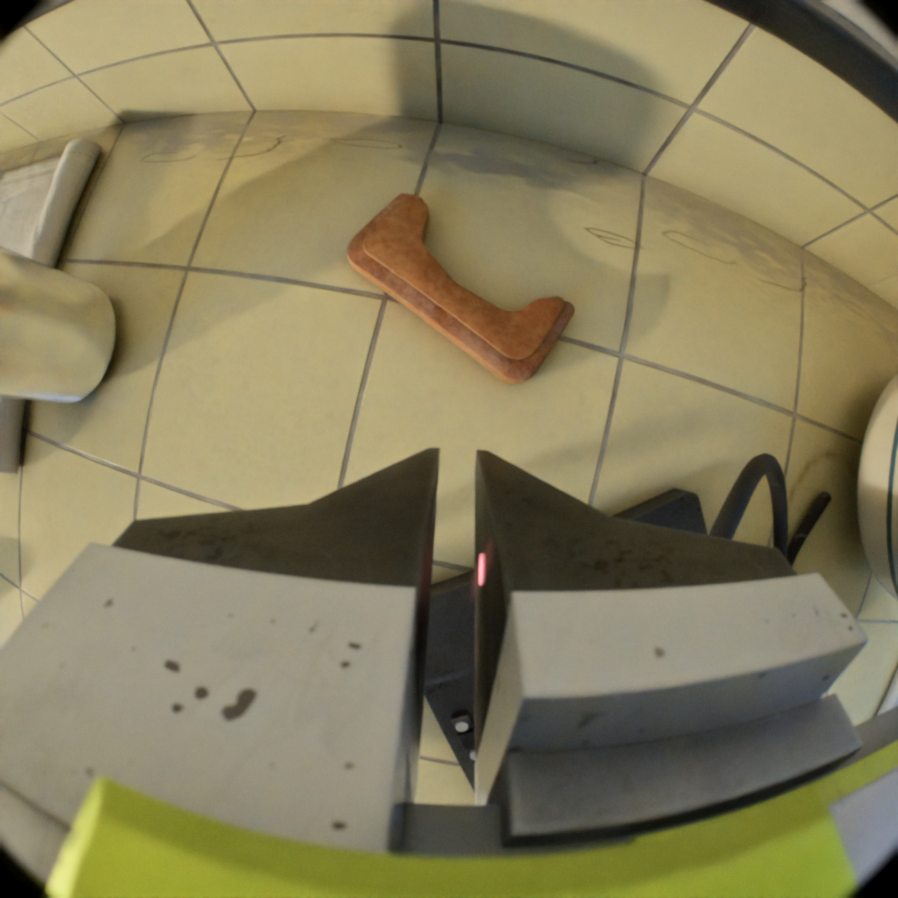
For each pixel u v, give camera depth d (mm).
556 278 186
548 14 104
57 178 163
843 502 187
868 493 151
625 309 186
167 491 187
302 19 117
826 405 186
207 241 186
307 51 138
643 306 186
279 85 163
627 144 166
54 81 125
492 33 119
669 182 184
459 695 173
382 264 174
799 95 94
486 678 50
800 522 187
